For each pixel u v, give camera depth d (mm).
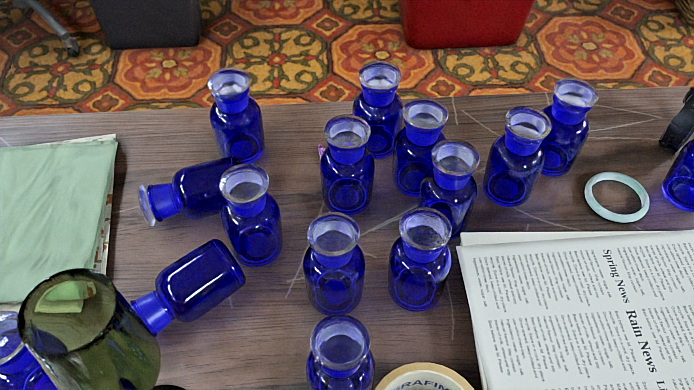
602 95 788
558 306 575
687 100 719
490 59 1966
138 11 1877
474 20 1901
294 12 2119
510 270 599
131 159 721
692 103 673
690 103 674
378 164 716
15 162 694
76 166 691
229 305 603
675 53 1984
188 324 591
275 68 1939
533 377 533
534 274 596
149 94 1866
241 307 602
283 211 674
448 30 1928
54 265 598
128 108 1828
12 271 594
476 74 1922
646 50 1994
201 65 1948
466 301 606
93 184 674
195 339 581
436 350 575
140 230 658
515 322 565
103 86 1888
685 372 535
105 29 1924
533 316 568
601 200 683
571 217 669
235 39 2028
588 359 543
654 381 530
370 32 2051
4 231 638
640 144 735
